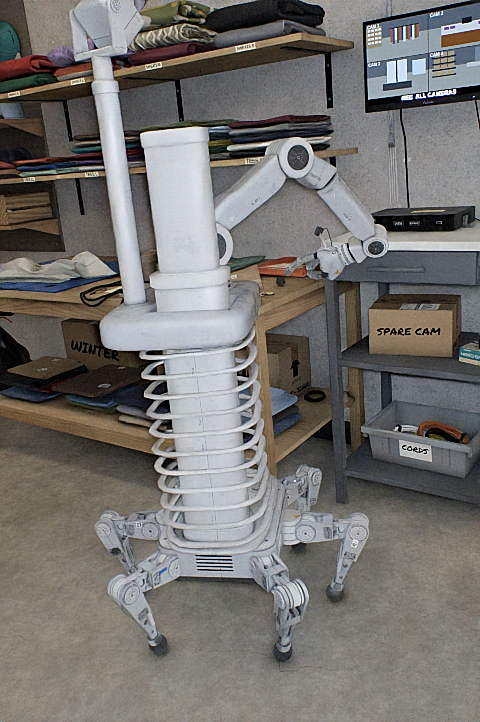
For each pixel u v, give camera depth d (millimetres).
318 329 2632
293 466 2563
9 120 3010
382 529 2095
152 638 1625
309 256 1865
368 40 2073
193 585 1908
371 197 2343
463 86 1956
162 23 2210
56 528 2280
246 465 1505
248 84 2486
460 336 2195
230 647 1656
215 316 1380
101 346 2995
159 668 1609
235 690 1522
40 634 1766
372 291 2449
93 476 2636
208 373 1430
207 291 1423
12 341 3462
